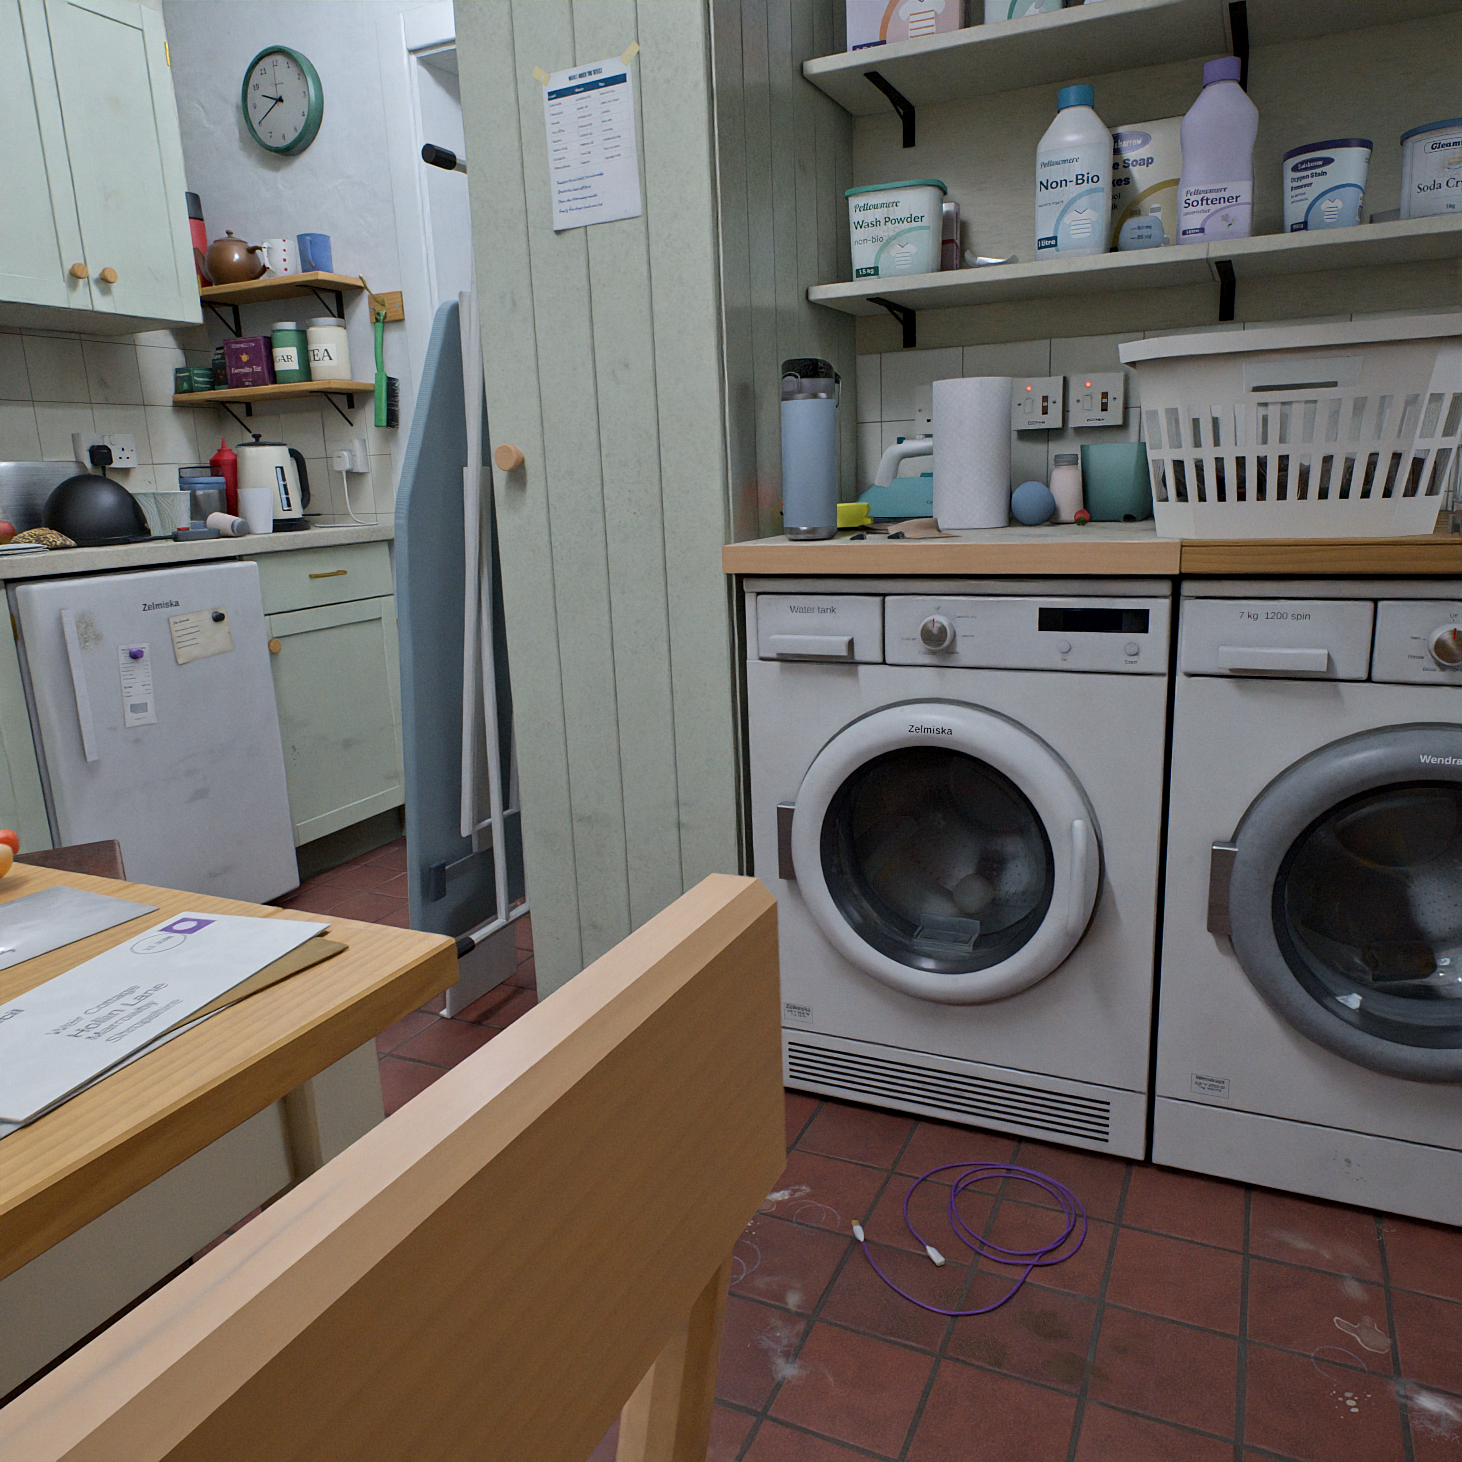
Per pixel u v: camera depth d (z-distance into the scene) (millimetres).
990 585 1528
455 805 2091
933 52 1729
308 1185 174
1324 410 1307
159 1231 566
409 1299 171
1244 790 1451
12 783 2190
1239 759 1445
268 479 2807
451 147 2893
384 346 2973
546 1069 209
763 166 1709
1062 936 1549
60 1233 459
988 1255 1462
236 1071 536
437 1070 1986
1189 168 1663
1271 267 1736
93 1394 135
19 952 678
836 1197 1596
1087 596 1489
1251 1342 1309
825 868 1692
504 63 1654
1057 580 1491
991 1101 1703
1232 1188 1581
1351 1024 1422
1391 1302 1360
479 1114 193
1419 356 1251
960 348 2045
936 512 1835
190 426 3178
